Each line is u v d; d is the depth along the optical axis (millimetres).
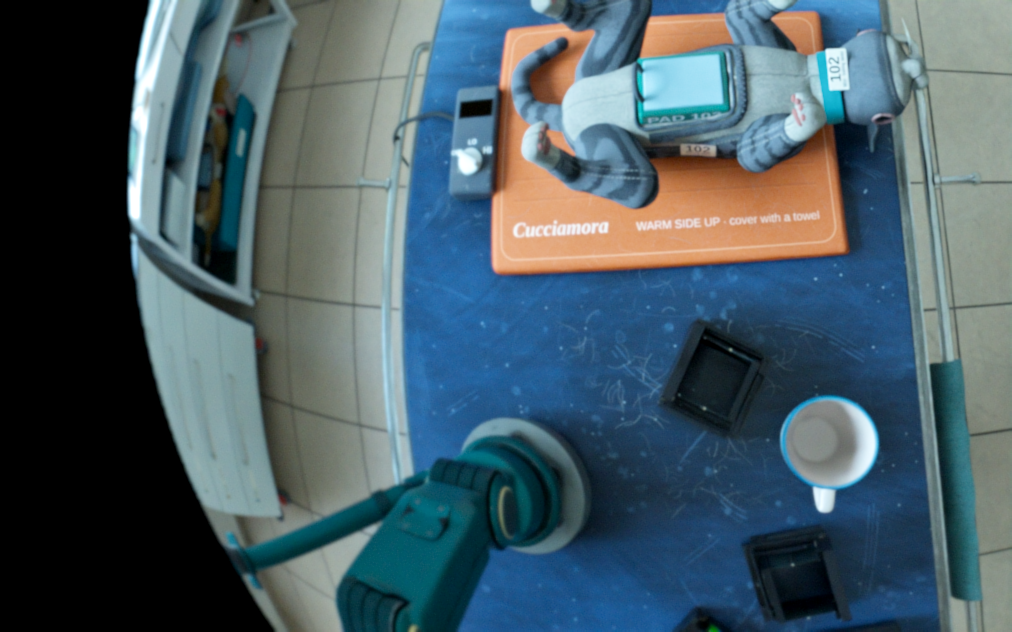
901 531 673
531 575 545
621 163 597
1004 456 1486
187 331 519
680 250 699
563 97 716
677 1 808
